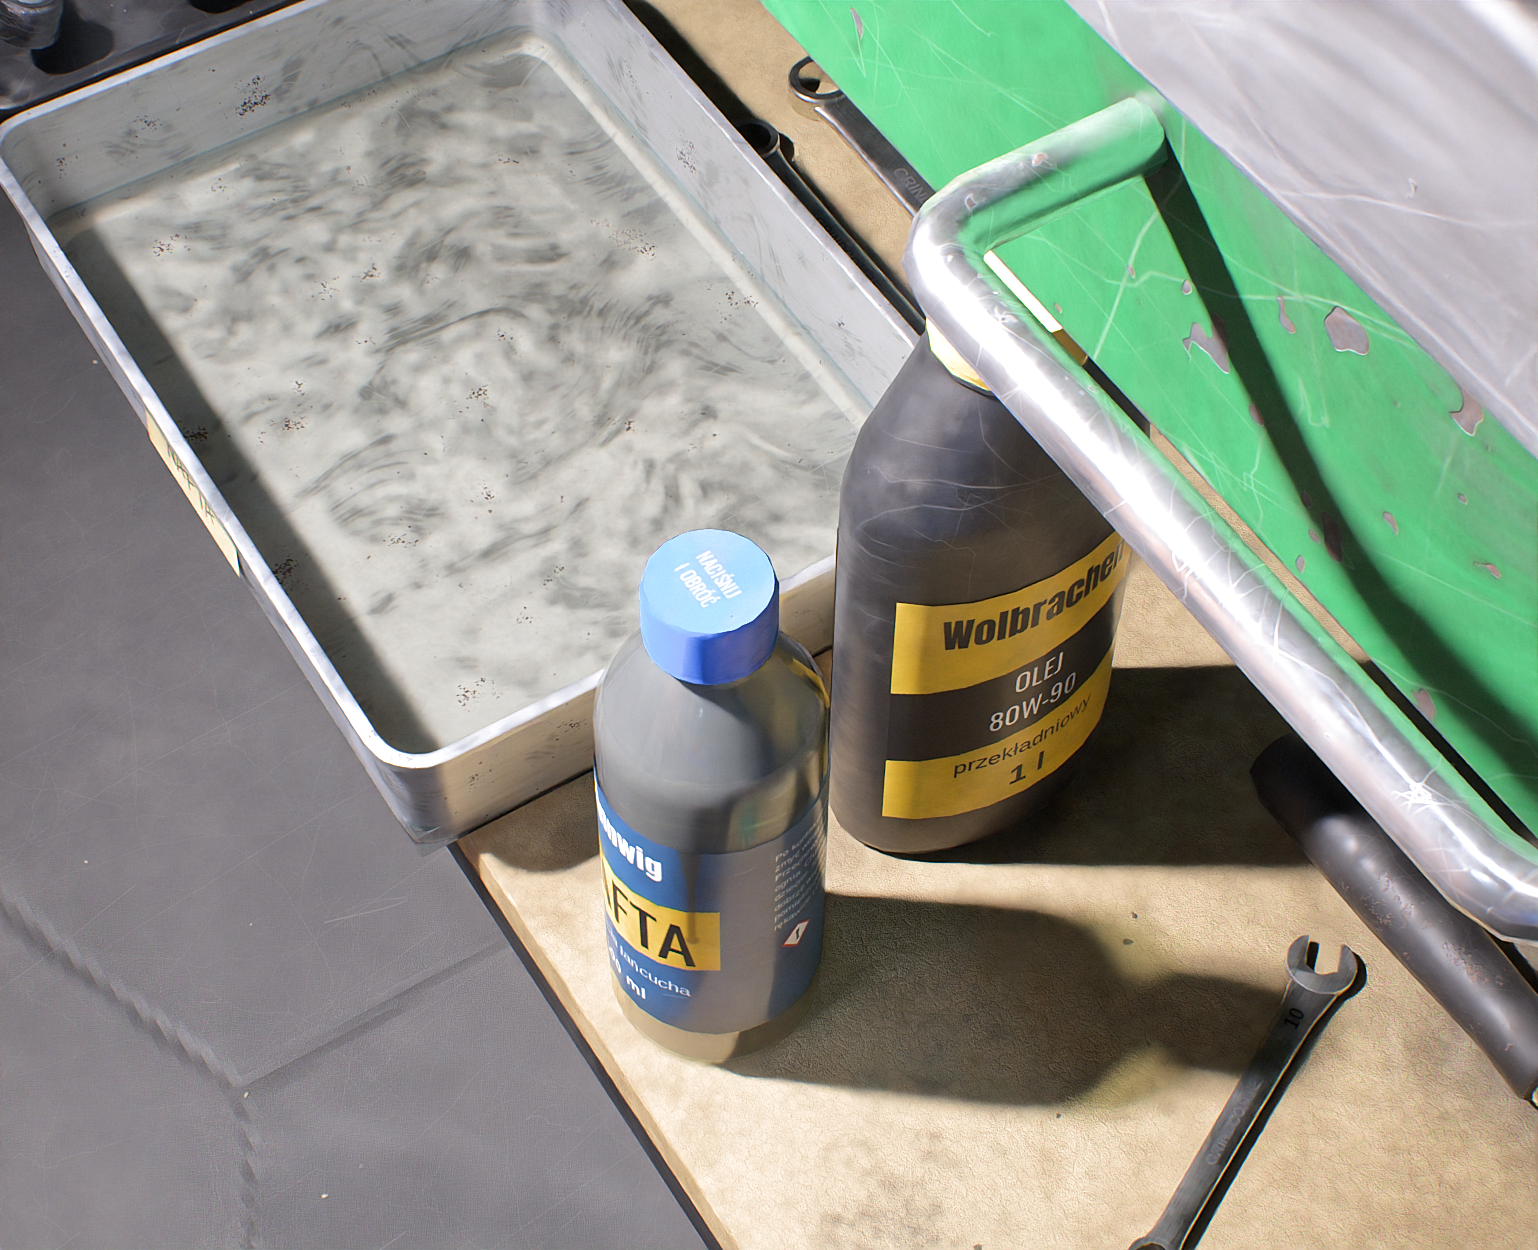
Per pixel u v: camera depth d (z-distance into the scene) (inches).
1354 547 13.41
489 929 45.67
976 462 31.33
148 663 48.93
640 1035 35.57
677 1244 42.34
